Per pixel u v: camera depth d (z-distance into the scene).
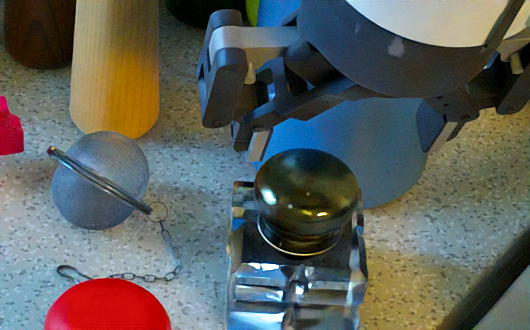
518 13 0.405
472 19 0.401
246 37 0.490
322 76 0.505
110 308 0.628
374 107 0.711
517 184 0.806
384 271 0.744
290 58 0.492
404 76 0.453
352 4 0.418
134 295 0.635
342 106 0.711
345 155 0.738
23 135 0.756
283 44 0.492
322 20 0.457
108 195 0.714
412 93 0.465
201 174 0.787
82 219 0.720
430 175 0.805
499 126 0.844
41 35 0.821
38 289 0.711
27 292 0.708
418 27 0.409
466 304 0.752
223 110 0.522
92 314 0.624
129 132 0.794
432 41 0.415
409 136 0.741
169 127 0.814
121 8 0.729
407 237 0.765
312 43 0.475
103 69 0.759
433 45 0.431
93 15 0.736
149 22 0.747
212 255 0.741
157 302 0.638
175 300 0.715
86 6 0.735
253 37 0.491
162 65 0.856
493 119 0.849
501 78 0.553
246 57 0.490
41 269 0.721
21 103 0.817
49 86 0.831
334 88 0.502
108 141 0.799
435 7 0.396
